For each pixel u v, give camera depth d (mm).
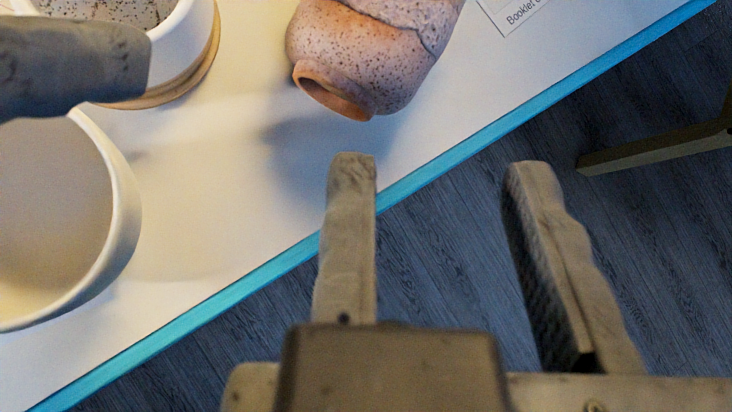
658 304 1447
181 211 281
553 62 355
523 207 150
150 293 273
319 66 251
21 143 235
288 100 302
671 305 1459
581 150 1427
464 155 330
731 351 1503
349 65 242
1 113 112
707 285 1501
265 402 86
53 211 253
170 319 274
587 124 1441
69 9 267
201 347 1117
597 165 1324
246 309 1149
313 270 1198
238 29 299
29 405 253
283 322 1168
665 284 1460
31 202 251
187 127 286
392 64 244
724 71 1601
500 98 341
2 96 110
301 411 63
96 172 256
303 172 301
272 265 291
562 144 1412
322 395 65
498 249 1329
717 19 1615
